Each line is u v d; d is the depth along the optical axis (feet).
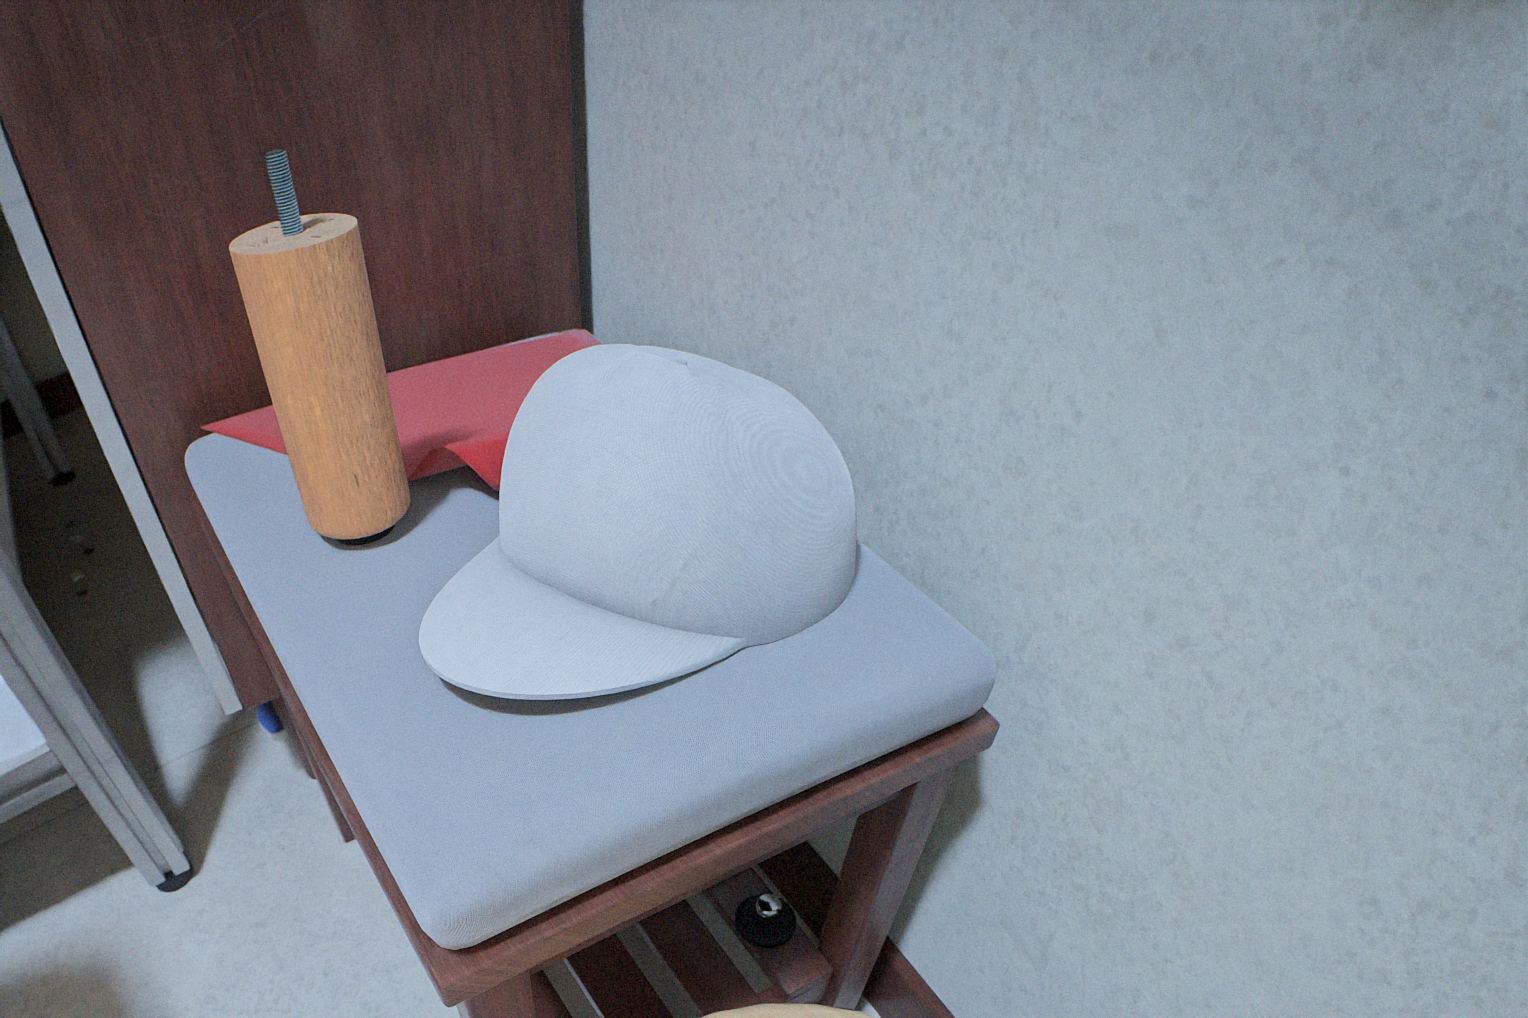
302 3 1.224
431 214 1.709
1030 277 1.104
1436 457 0.775
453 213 1.730
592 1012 2.641
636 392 1.078
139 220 1.414
